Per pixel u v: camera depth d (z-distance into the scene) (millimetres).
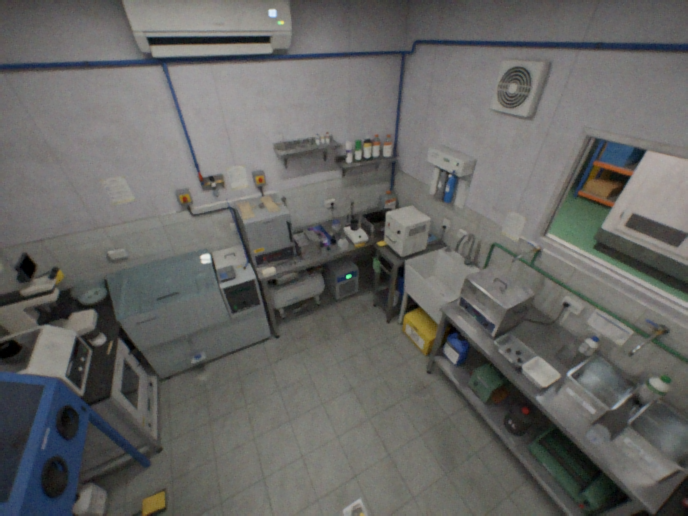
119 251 2491
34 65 1710
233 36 2003
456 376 2451
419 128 2852
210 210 2696
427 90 2625
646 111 1430
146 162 2273
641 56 1392
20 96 1793
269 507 2013
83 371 1812
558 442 1982
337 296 3512
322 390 2672
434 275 3061
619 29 1431
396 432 2386
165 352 2582
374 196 3507
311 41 2348
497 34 1949
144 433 2091
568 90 1688
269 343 3083
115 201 2315
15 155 1921
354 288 3578
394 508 2004
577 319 2016
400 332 3186
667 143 1398
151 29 1731
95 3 1733
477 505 2014
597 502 1663
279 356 2958
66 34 1746
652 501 1335
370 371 2819
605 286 1805
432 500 2037
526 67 1782
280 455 2261
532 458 1975
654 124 1418
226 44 2032
